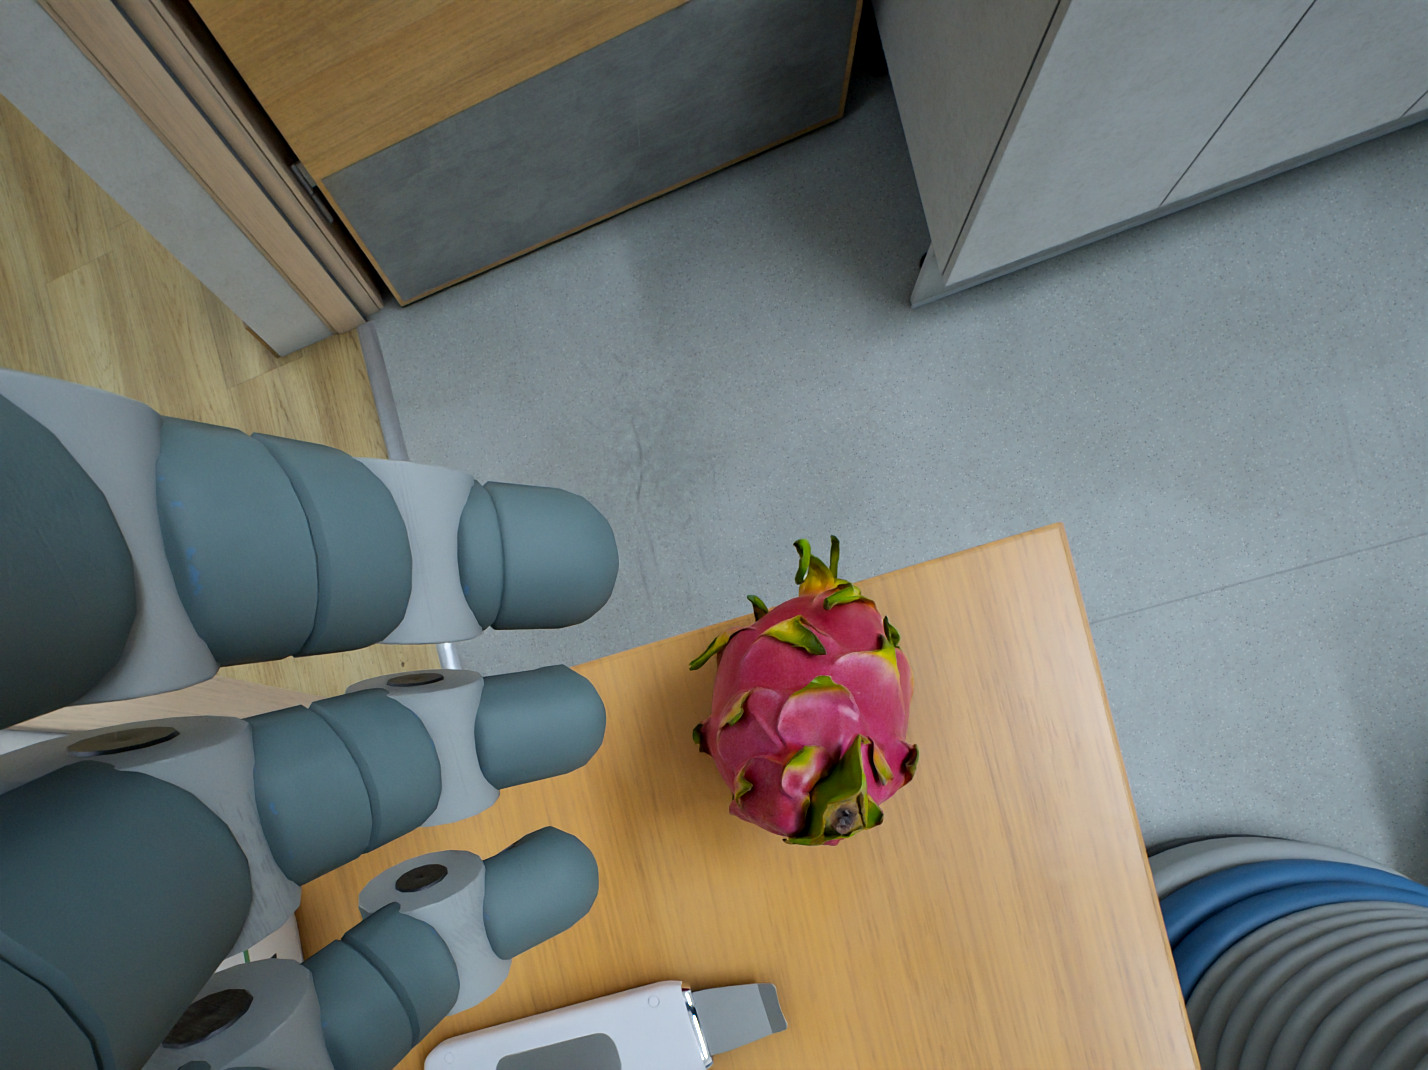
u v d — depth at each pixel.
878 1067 0.259
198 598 0.060
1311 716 0.997
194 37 0.805
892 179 1.071
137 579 0.055
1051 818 0.244
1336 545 0.982
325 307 1.191
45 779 0.058
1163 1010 0.240
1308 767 1.001
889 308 1.080
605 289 1.164
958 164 0.840
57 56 0.769
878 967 0.258
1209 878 0.899
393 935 0.100
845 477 1.104
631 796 0.273
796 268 1.104
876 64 1.060
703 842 0.268
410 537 0.081
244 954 0.263
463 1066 0.273
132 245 1.335
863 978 0.259
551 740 0.116
